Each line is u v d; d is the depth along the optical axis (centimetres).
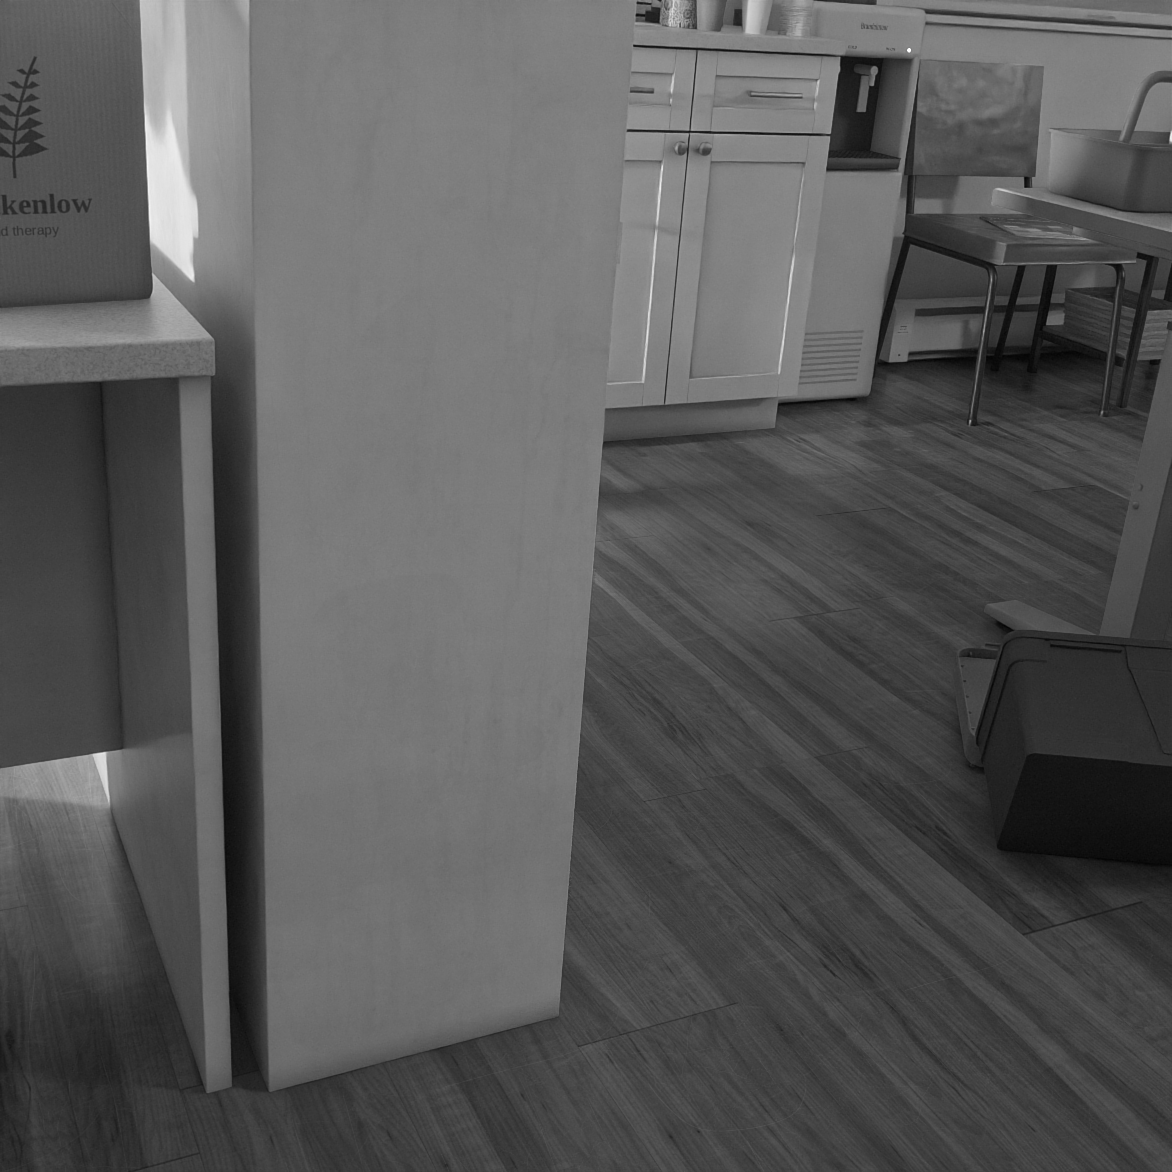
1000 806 189.9
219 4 111.6
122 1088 141.1
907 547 291.4
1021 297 440.8
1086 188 222.8
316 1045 142.2
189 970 142.0
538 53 114.4
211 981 136.4
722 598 261.2
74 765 194.3
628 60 117.9
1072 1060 154.5
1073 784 179.7
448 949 144.9
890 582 273.8
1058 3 422.1
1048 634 187.2
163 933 155.2
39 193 114.2
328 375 116.9
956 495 323.3
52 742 163.6
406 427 121.6
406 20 109.1
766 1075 149.1
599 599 256.9
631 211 314.8
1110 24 440.8
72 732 164.2
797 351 346.8
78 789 189.0
